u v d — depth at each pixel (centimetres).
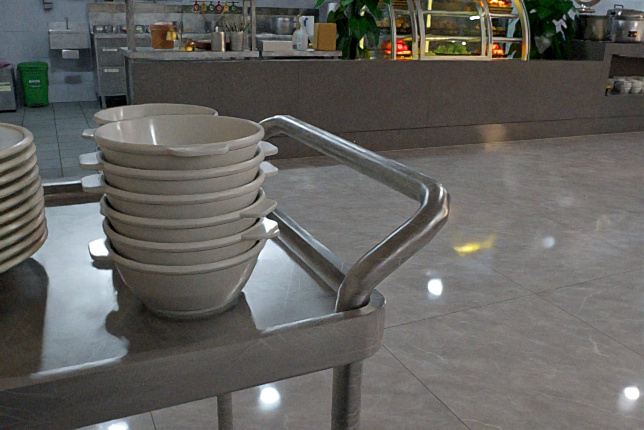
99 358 40.4
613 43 563.6
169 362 38.0
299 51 454.4
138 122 50.3
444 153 488.8
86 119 592.9
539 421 165.2
